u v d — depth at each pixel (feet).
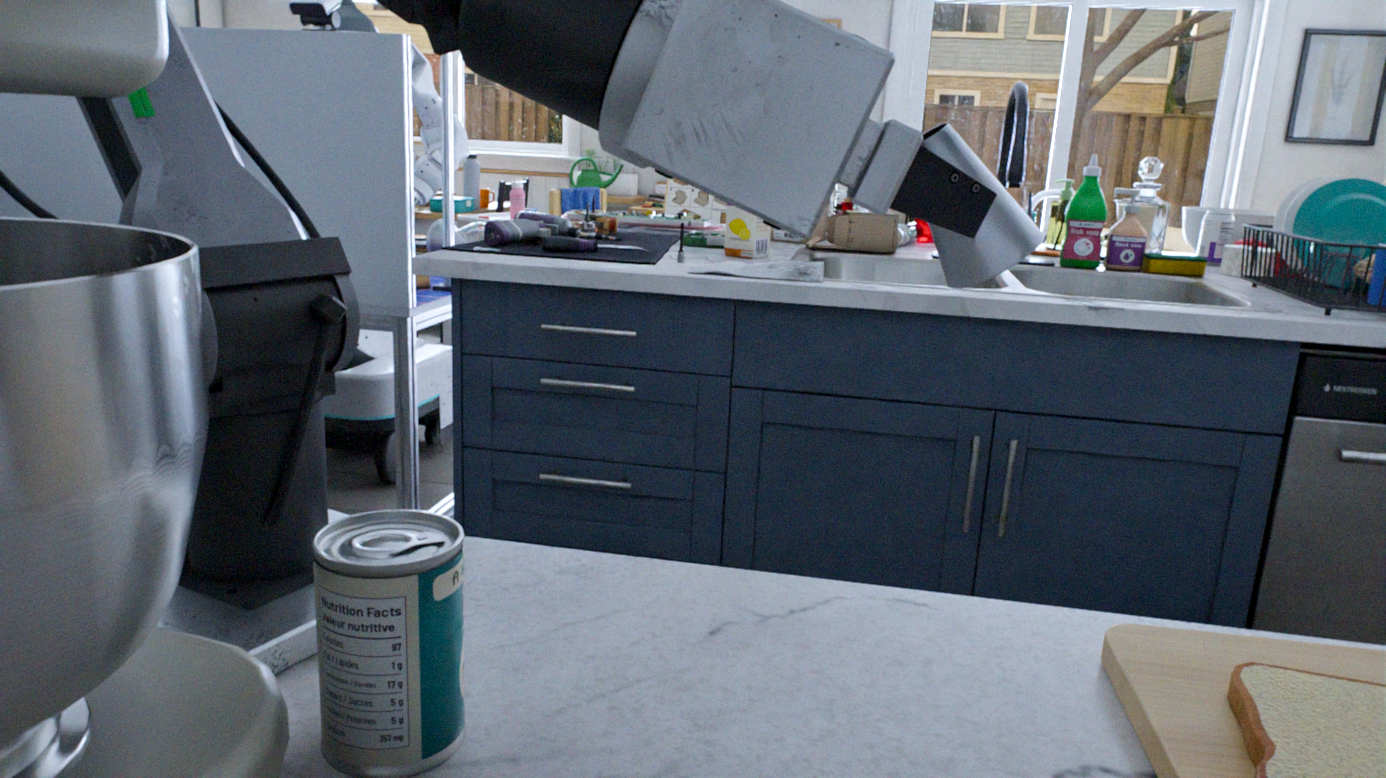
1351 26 16.815
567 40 1.022
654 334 5.895
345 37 6.887
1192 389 5.429
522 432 6.193
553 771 1.252
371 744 1.207
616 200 18.498
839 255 7.207
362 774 1.216
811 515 6.014
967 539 5.847
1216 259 7.596
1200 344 5.368
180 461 0.952
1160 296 6.863
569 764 1.267
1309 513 5.464
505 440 6.226
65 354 0.796
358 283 7.295
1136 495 5.643
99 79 0.978
